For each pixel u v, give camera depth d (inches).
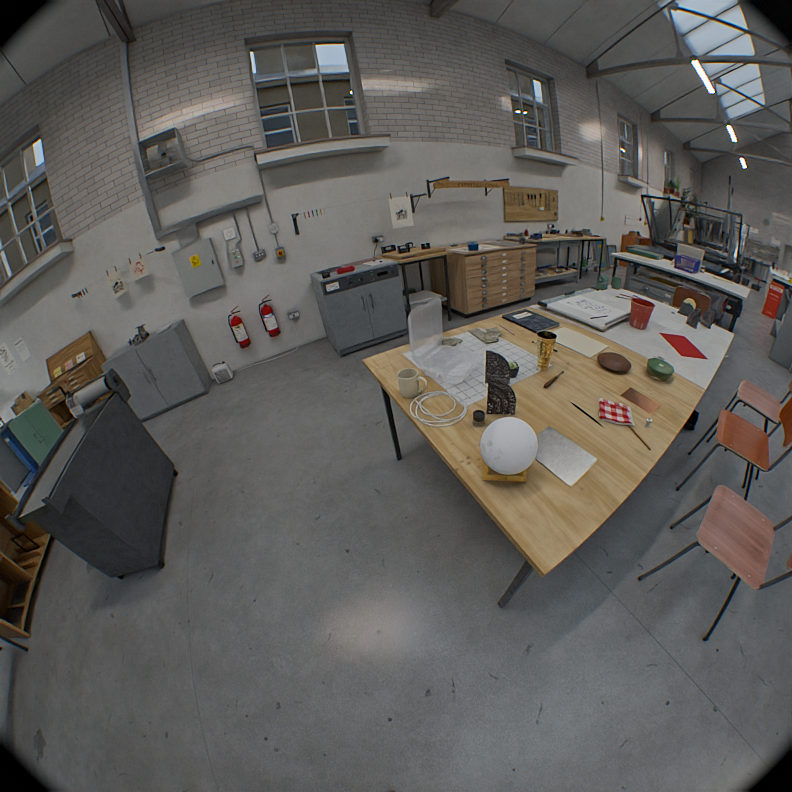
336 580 47.32
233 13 38.70
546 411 36.23
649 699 17.53
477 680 29.56
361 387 101.18
